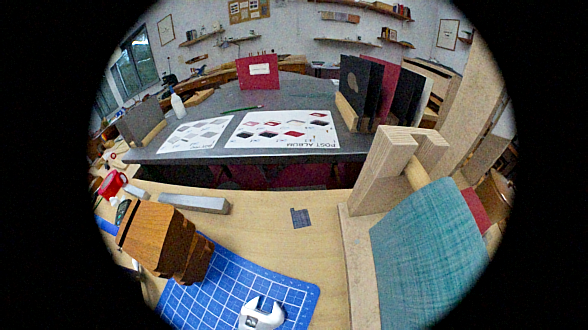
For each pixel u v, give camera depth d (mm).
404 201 98
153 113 382
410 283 61
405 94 276
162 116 442
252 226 213
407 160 115
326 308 117
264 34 1740
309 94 566
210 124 414
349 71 336
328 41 1861
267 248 187
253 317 97
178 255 98
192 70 1979
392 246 100
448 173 158
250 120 411
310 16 1544
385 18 1411
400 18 1315
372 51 1916
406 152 107
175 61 1735
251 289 134
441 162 176
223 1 1161
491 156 156
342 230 194
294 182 1303
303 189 964
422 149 119
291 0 1325
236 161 309
